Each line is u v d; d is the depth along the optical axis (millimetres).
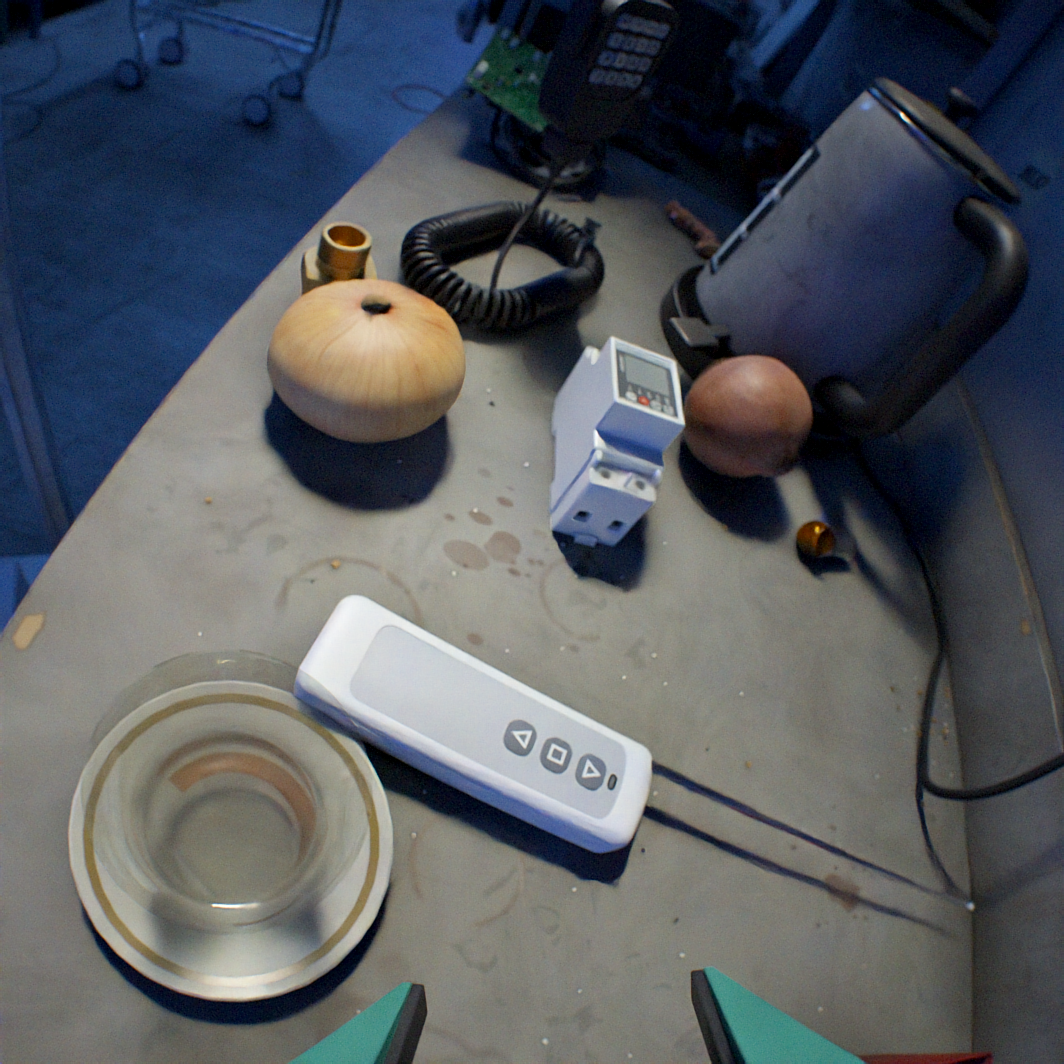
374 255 394
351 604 241
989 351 477
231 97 2064
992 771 327
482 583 298
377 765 238
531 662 285
